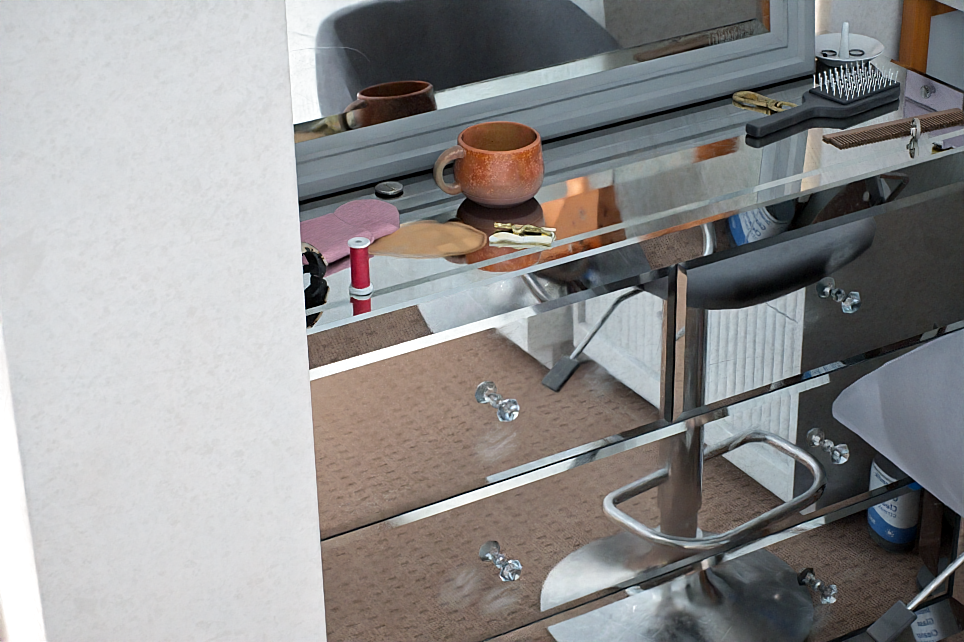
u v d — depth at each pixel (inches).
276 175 64.30
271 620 71.36
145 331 64.10
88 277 62.31
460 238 84.49
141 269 63.15
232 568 69.57
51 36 58.61
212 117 62.32
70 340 62.85
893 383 77.85
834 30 107.17
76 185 60.88
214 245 64.15
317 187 88.01
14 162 59.56
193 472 67.17
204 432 66.76
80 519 65.63
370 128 88.97
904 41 108.43
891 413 78.73
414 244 84.05
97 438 64.75
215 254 64.30
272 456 68.57
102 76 59.92
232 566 69.54
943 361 75.30
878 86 96.91
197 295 64.56
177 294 64.17
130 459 65.70
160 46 60.49
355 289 80.04
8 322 61.52
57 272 61.70
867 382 79.14
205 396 66.23
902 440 79.14
